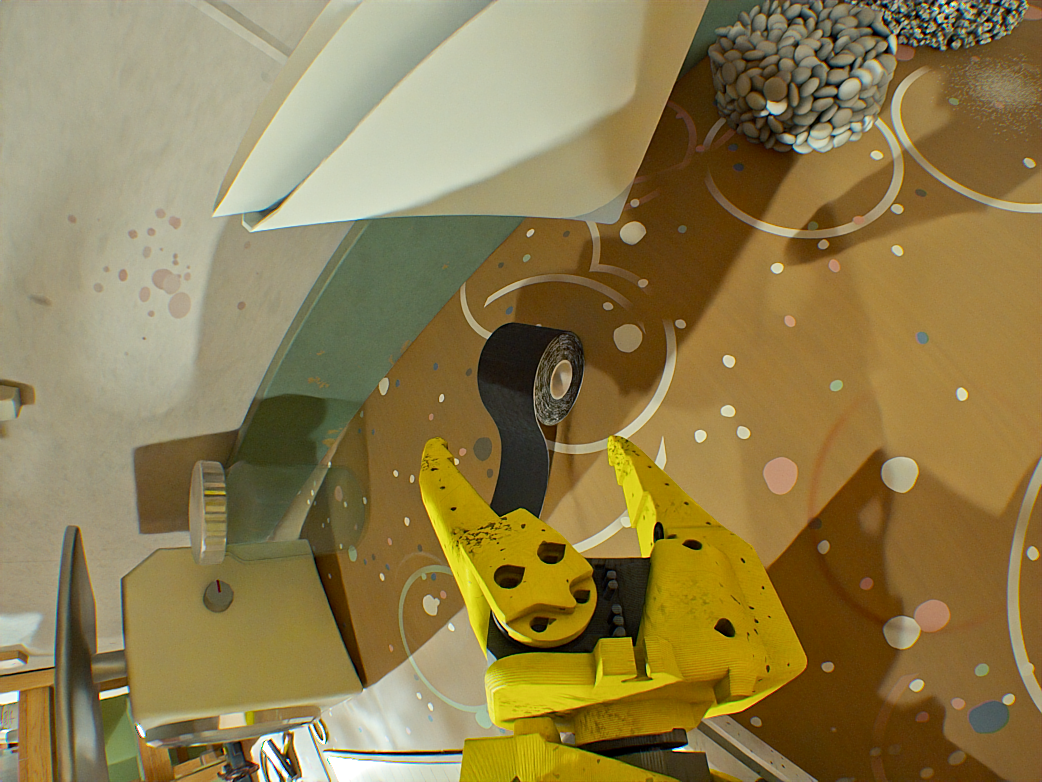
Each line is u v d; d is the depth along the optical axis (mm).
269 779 429
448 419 240
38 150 69
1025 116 68
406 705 223
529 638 52
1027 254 73
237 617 215
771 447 133
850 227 121
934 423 95
